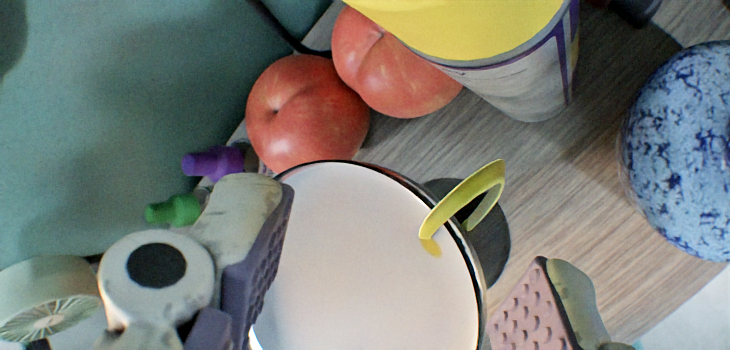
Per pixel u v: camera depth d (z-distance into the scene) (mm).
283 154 244
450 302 131
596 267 220
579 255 225
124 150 304
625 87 208
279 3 292
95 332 1346
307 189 158
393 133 284
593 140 220
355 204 148
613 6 198
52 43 192
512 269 246
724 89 118
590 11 215
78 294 243
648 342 863
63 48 200
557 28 89
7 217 258
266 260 59
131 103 272
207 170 272
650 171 141
